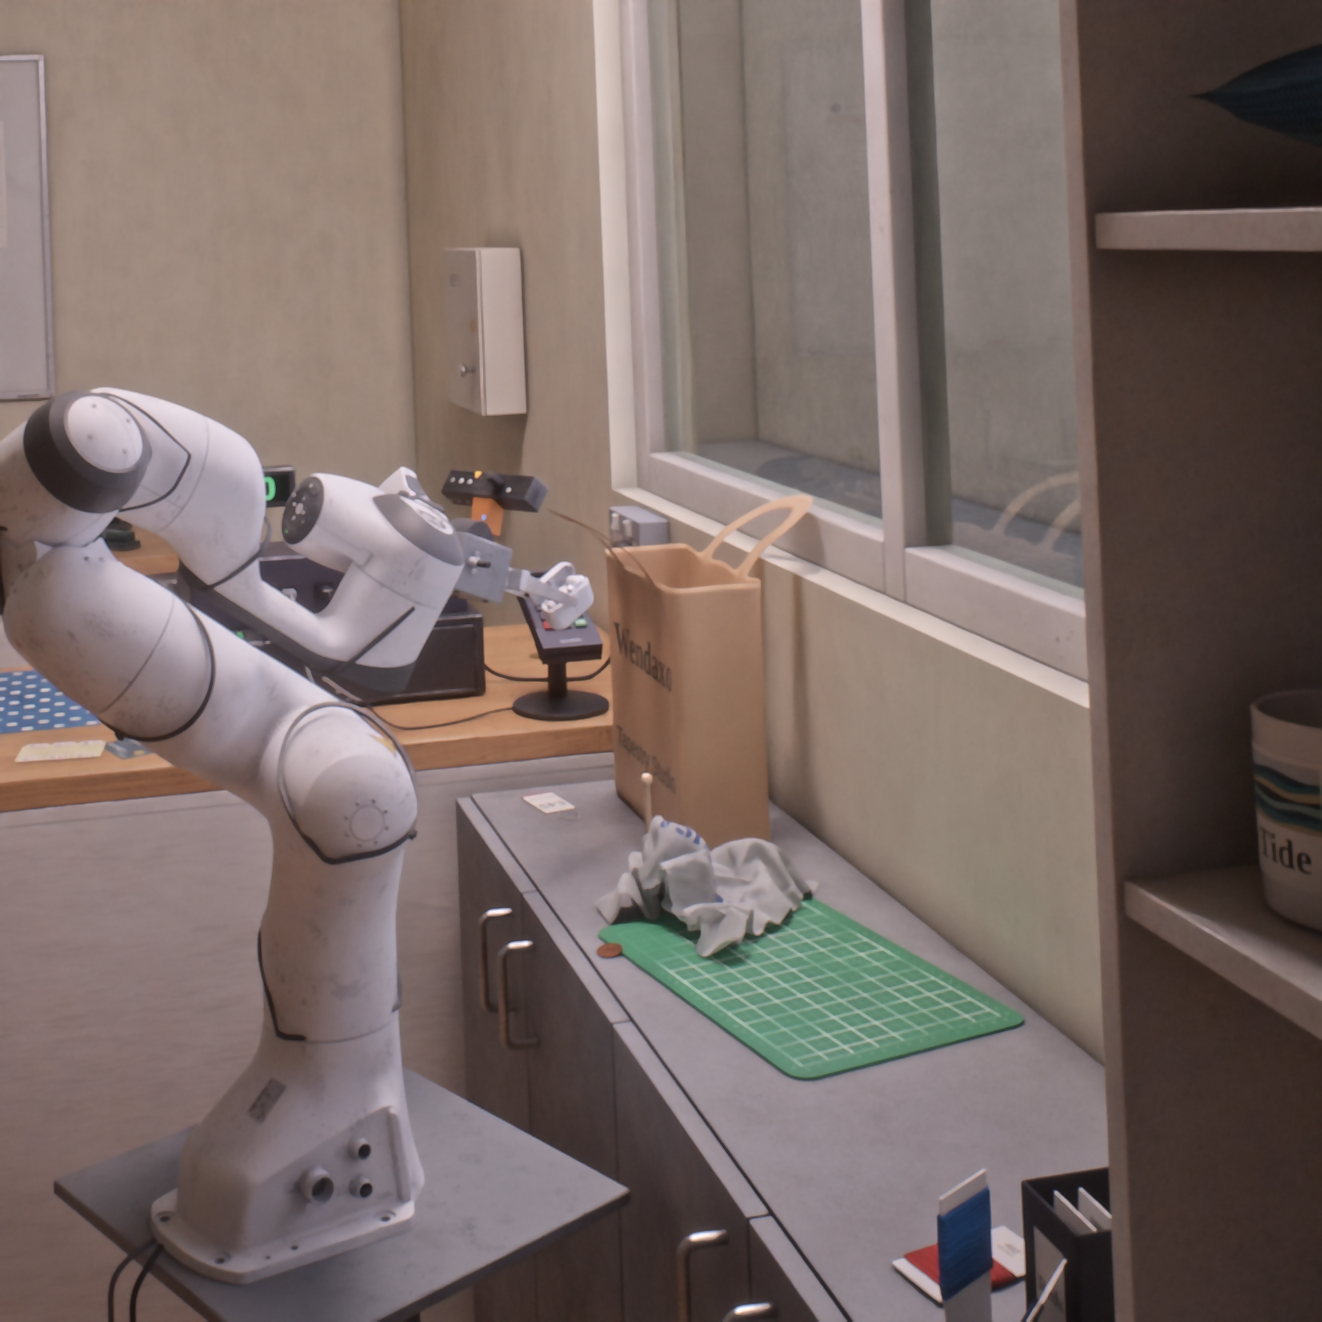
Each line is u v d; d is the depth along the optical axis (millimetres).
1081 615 1591
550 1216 1439
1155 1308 924
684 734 1997
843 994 1644
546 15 3113
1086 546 941
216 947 2241
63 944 2204
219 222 4355
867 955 1728
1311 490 954
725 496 2449
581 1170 1506
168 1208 1455
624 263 2837
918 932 1785
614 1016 1627
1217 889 907
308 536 1723
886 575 1969
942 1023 1578
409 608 1687
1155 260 939
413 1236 1417
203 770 1479
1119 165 936
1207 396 943
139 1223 1451
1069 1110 1425
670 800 2041
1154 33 942
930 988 1650
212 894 2242
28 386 4248
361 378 4415
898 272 1935
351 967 1450
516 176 3356
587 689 2520
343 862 1378
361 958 1453
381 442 4421
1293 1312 940
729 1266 1333
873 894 1888
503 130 3444
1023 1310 1170
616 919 1847
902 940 1767
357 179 4425
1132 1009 926
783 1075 1500
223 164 4360
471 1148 1549
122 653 1400
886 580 1970
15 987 2192
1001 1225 1268
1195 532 940
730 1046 1556
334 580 2493
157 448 1549
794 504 2170
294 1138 1416
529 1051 1922
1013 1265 1213
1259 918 869
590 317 2911
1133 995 926
